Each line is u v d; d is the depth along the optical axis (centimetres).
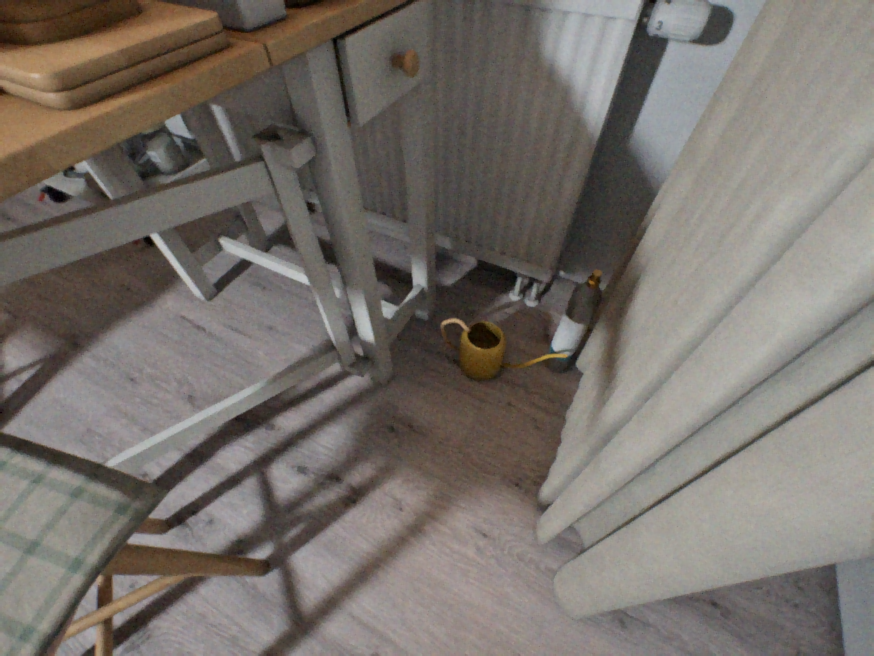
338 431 89.4
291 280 119.8
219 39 31.7
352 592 70.4
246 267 123.5
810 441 19.6
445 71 73.4
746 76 43.2
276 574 72.2
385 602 69.5
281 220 138.4
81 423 90.9
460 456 85.7
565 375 98.5
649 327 45.1
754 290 22.1
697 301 29.0
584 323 82.2
